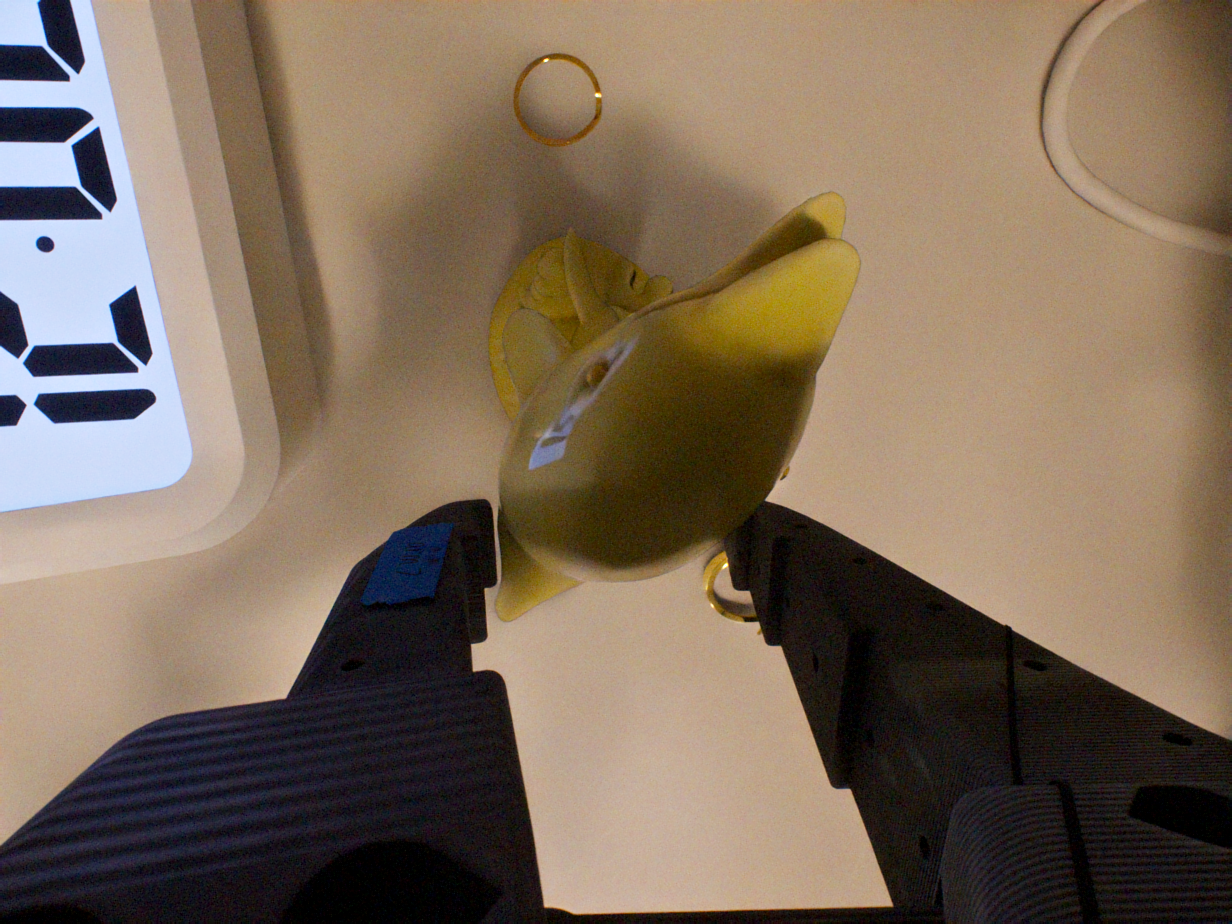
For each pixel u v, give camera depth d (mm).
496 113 164
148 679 169
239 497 124
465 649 58
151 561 165
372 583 69
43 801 169
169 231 116
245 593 170
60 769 169
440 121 162
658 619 188
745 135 174
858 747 64
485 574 93
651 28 167
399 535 80
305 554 171
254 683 173
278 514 169
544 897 195
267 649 173
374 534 173
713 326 54
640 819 196
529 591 89
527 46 163
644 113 169
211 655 171
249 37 152
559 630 184
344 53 157
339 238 162
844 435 190
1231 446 211
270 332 133
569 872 195
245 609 170
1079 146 189
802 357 54
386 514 173
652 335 56
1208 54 191
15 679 164
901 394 191
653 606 188
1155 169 193
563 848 194
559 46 164
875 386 189
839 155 178
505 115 164
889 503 195
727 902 205
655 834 198
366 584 69
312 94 157
